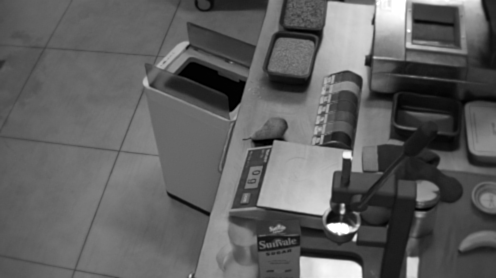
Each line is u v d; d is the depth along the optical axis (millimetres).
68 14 3722
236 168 1836
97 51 3507
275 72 2012
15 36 3633
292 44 2087
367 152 1828
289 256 1543
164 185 2937
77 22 3671
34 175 3003
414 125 1900
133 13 3689
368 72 2043
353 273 1617
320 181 1708
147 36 3559
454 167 1801
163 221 2819
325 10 2165
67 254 2732
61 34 3615
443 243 1652
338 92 1909
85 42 3559
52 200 2910
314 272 1624
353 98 1891
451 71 1865
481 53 1876
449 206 1721
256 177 1759
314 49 2050
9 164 3051
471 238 1620
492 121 1855
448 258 1624
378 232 1475
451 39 1997
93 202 2895
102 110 3236
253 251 1671
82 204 2891
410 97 1923
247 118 1948
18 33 3647
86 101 3280
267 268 1579
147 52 3479
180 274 2656
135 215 2844
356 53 2098
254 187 1738
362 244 1474
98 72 3405
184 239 2759
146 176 2972
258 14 3627
